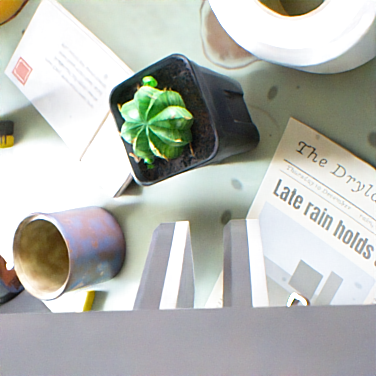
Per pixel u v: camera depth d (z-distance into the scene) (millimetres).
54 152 688
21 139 721
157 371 87
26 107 701
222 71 512
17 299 1499
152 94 449
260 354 86
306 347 85
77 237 603
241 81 502
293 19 397
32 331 100
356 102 433
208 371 85
